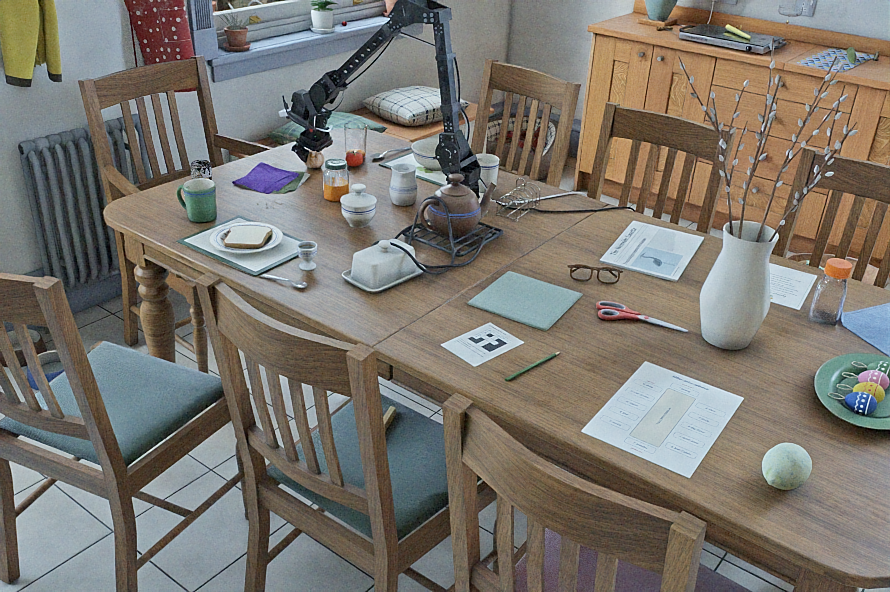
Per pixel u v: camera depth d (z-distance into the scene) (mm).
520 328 1909
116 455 1847
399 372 1896
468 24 4748
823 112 3709
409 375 1879
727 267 1791
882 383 1719
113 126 3101
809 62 3721
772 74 3782
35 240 3119
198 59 2994
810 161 2413
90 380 1719
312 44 3831
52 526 2359
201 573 2238
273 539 2352
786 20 4117
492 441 1258
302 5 3925
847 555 1353
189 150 3531
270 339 1499
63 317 1611
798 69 3686
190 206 2289
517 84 3107
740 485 1486
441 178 2656
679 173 4226
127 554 1966
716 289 1813
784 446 1474
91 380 1721
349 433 2017
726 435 1606
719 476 1504
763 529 1395
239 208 2408
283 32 3849
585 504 1164
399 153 2848
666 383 1744
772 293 2101
